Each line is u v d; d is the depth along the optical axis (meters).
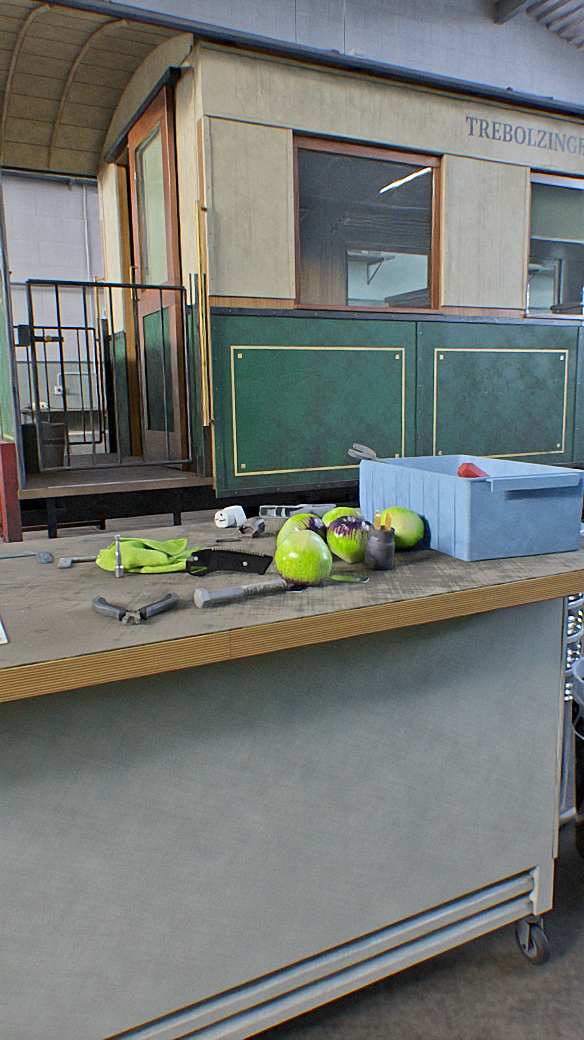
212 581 1.109
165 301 3.797
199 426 3.651
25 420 7.741
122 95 4.333
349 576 1.121
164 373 3.373
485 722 1.258
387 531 1.141
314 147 3.535
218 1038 1.109
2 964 0.936
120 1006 1.019
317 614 0.933
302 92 3.438
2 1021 0.946
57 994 0.975
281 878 1.112
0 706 0.890
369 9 8.852
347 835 1.157
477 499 1.182
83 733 0.941
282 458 3.655
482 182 3.965
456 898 1.326
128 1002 1.024
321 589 1.049
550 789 1.356
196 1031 1.118
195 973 1.067
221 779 1.041
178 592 1.050
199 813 1.033
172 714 0.993
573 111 4.072
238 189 3.365
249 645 0.895
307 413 3.683
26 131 4.581
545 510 1.228
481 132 3.917
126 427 4.970
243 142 3.345
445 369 4.027
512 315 4.200
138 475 3.673
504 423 4.268
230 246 3.385
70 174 5.034
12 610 0.976
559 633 1.309
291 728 1.082
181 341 3.710
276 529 1.533
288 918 1.128
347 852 1.162
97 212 7.781
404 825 1.208
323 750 1.114
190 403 3.445
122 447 5.106
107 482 3.387
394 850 1.205
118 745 0.965
